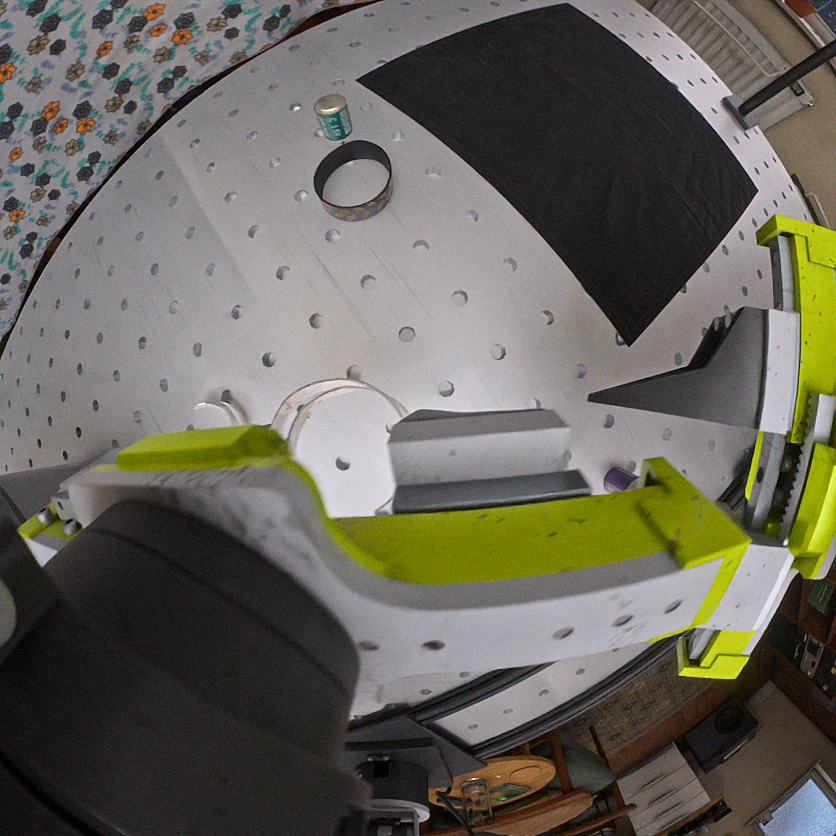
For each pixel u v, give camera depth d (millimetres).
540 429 66
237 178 242
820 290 55
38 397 265
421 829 681
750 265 251
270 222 250
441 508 64
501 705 315
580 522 54
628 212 247
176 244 249
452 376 267
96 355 261
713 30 251
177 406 269
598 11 199
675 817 712
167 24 113
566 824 1290
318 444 273
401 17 213
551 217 250
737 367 74
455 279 258
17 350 256
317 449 274
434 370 267
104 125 171
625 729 1258
